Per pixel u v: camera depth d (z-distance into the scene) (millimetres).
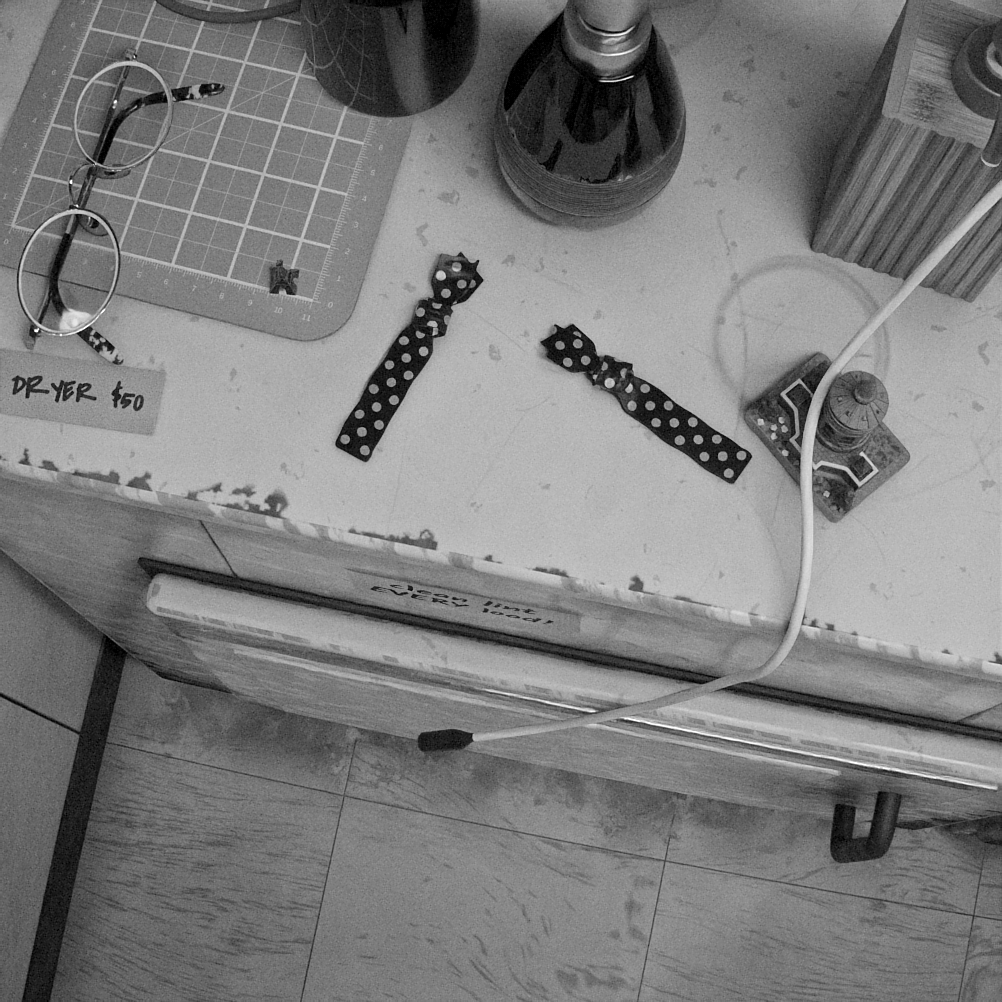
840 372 716
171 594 871
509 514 707
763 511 711
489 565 703
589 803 1587
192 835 1567
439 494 708
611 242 736
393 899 1560
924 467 718
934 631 702
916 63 612
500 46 756
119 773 1577
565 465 713
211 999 1533
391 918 1556
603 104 632
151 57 746
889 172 648
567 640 850
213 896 1555
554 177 674
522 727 922
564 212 695
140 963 1538
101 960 1537
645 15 613
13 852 1326
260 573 843
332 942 1549
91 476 704
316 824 1573
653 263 734
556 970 1550
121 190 731
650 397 718
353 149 739
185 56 747
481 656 870
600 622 784
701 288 733
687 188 743
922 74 611
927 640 701
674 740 938
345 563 770
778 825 1586
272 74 746
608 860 1575
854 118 705
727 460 713
